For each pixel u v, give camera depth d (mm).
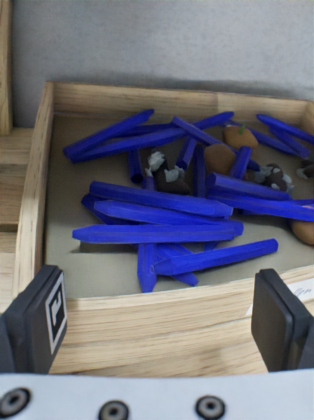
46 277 106
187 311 182
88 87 404
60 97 398
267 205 282
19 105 446
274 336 98
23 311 82
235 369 218
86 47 440
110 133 339
